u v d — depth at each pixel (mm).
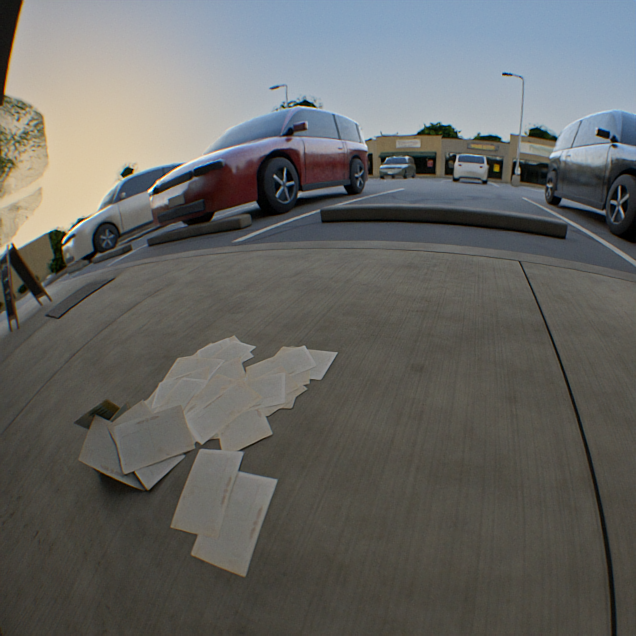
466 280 915
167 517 247
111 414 295
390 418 432
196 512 266
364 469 356
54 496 167
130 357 529
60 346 561
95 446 232
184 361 525
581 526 281
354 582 235
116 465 248
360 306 743
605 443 384
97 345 573
